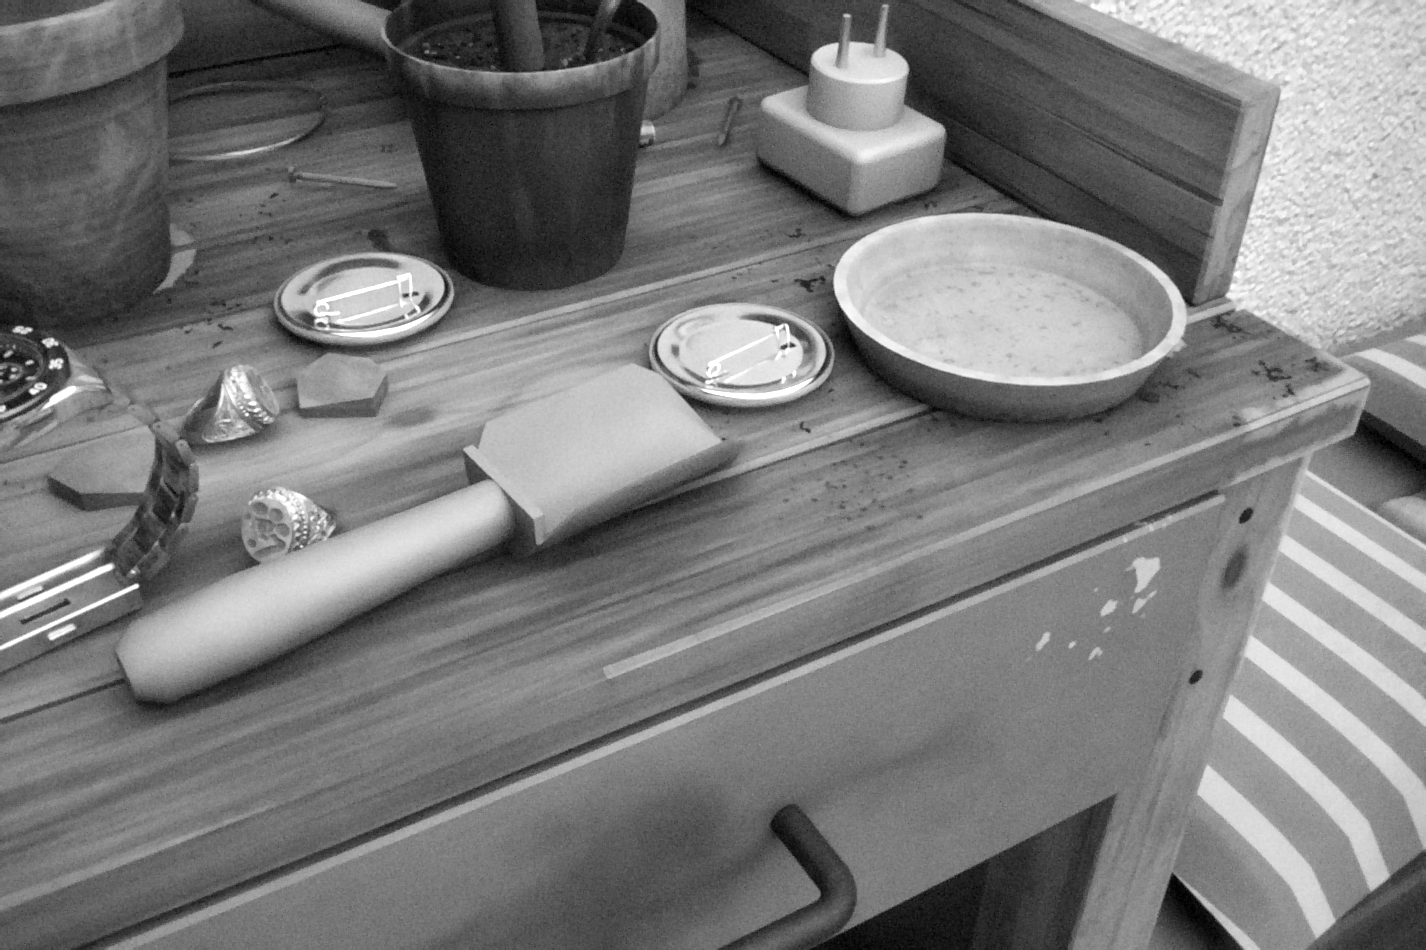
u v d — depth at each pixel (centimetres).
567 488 38.6
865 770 41.5
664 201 54.1
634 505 37.4
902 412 42.8
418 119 45.5
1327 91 119.5
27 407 29.4
